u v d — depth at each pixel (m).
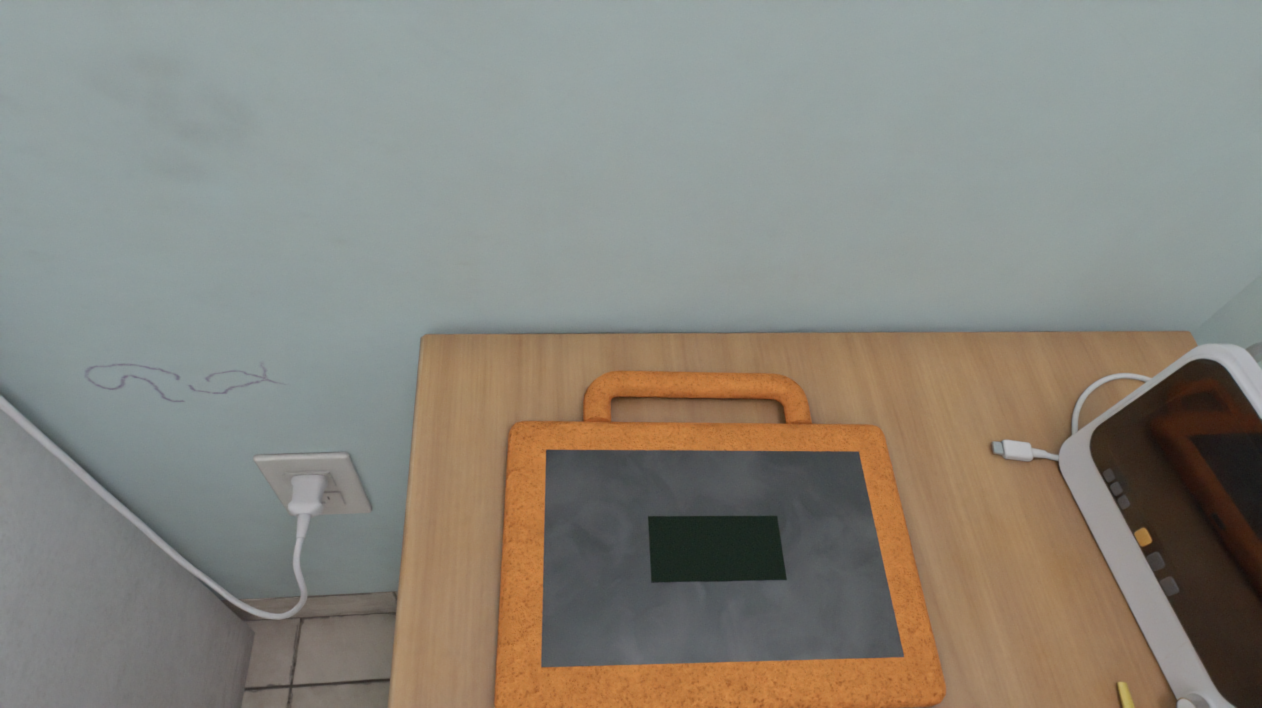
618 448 0.440
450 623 0.395
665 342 0.506
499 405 0.467
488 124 0.379
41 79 0.339
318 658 0.950
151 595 0.699
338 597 0.922
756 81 0.372
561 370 0.485
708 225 0.452
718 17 0.343
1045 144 0.423
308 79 0.351
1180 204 0.473
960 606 0.431
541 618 0.384
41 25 0.320
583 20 0.338
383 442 0.629
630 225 0.446
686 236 0.458
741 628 0.392
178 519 0.714
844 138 0.407
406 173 0.400
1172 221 0.486
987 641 0.422
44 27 0.320
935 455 0.483
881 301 0.529
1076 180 0.448
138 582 0.676
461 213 0.427
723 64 0.363
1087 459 0.466
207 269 0.446
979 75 0.381
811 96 0.382
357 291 0.473
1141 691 0.417
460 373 0.476
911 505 0.462
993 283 0.523
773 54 0.361
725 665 0.382
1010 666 0.416
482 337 0.492
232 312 0.479
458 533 0.421
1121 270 0.524
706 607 0.396
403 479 0.687
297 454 0.628
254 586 0.873
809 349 0.517
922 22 0.354
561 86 0.365
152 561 0.701
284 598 0.909
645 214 0.440
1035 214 0.469
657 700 0.370
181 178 0.390
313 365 0.533
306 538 0.775
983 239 0.484
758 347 0.513
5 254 0.423
